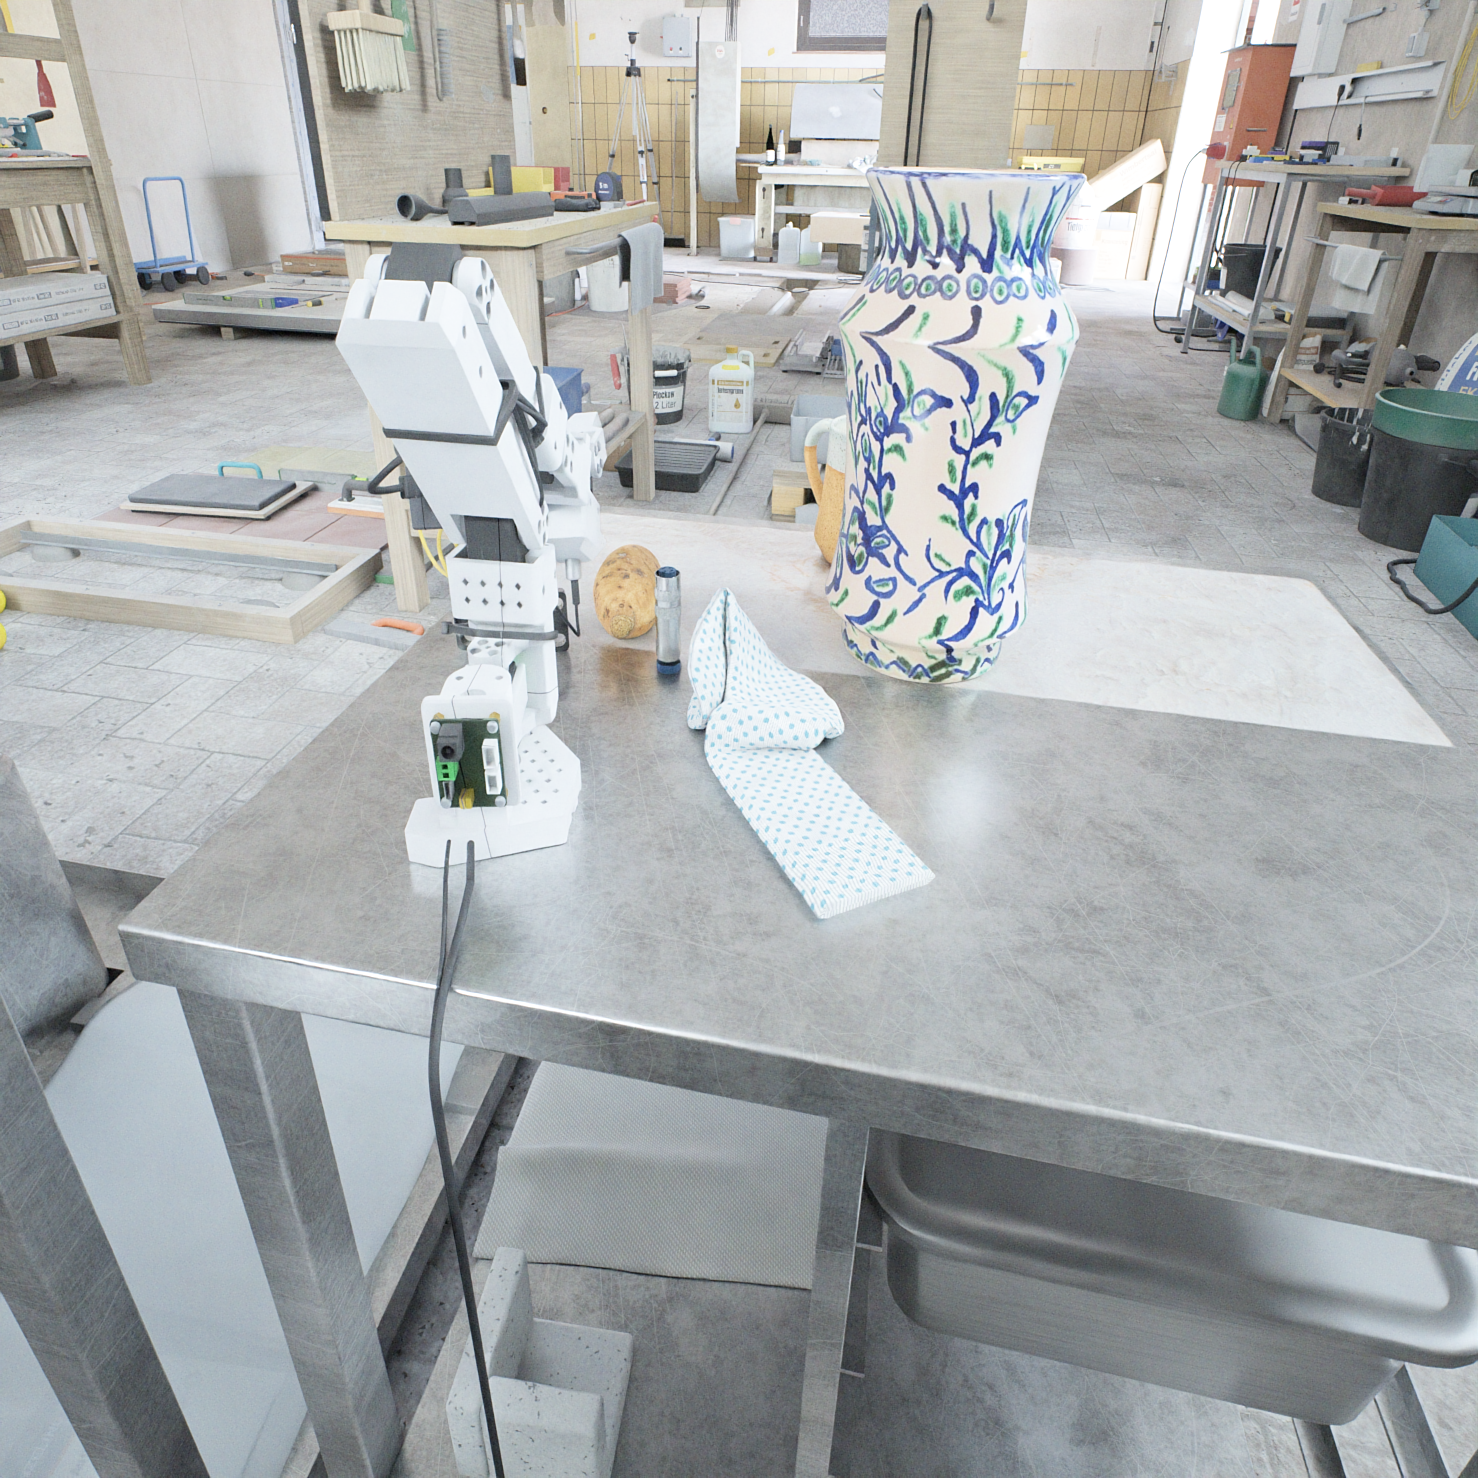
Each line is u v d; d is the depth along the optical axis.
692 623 0.715
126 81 6.710
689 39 9.429
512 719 0.440
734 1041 0.382
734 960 0.419
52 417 3.809
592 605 0.740
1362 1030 0.392
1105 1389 0.744
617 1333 0.747
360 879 0.461
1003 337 0.526
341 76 1.826
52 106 3.773
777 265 8.908
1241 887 0.468
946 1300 0.533
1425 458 2.655
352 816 0.504
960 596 0.601
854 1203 0.443
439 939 0.427
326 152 1.878
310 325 5.128
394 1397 0.877
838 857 0.468
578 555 0.604
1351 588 2.540
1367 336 4.266
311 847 0.481
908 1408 0.731
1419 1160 0.341
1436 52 3.904
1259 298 4.328
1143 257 8.345
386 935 0.428
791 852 0.470
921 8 3.610
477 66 2.449
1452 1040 0.389
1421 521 2.729
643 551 0.697
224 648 2.134
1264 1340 0.490
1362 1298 0.465
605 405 2.980
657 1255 0.826
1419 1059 0.380
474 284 0.380
